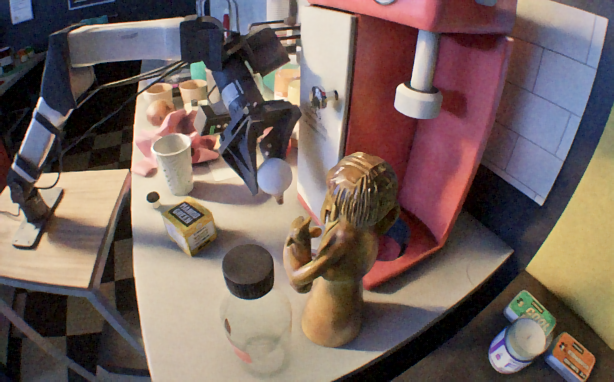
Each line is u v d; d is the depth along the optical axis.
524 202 0.416
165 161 0.523
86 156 2.225
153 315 0.338
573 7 0.280
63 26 2.058
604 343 0.216
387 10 0.261
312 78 0.424
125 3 2.260
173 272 0.411
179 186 0.562
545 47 0.336
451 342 0.319
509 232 0.447
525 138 0.398
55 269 0.389
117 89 2.558
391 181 0.219
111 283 1.223
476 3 0.230
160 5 2.420
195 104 0.895
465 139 0.367
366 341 0.323
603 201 0.274
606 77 0.256
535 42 0.350
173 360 0.283
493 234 0.476
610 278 0.244
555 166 0.350
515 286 0.383
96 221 0.515
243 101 0.418
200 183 0.616
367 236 0.254
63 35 0.327
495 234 0.478
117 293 1.178
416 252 0.431
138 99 1.018
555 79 0.332
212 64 0.406
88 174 0.649
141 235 0.471
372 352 0.307
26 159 0.406
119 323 0.446
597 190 0.285
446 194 0.412
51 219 0.494
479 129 0.343
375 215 0.216
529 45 0.362
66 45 0.339
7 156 1.248
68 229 0.480
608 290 0.243
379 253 0.432
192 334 0.322
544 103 0.357
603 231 0.270
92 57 0.370
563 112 0.328
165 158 0.519
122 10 2.275
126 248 1.447
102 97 2.515
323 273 0.235
